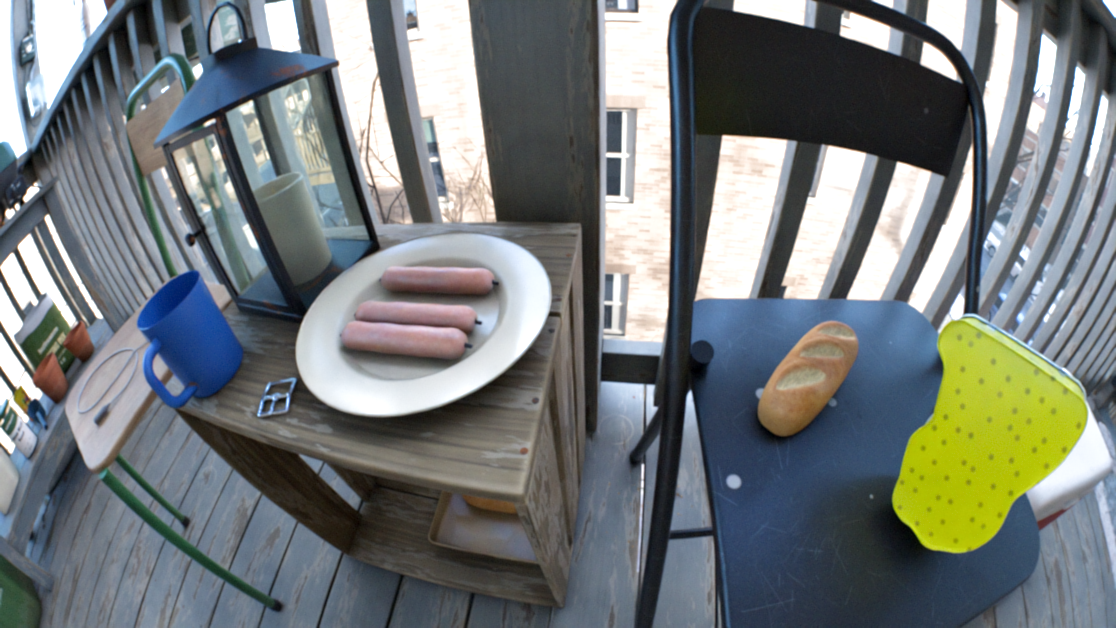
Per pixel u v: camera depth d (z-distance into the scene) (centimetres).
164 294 25.6
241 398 27.7
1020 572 14.1
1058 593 26.9
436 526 64.6
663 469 34.8
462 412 27.0
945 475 17.8
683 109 27.6
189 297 23.6
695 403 32.7
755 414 30.8
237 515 64.4
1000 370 14.6
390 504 68.8
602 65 40.4
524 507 23.9
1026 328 50.1
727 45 27.7
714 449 28.8
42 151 43.1
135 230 63.7
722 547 23.2
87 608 29.7
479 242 39.5
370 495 69.9
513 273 35.7
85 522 48.4
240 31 34.8
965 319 17.9
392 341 29.0
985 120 23.9
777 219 48.9
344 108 47.0
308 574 57.7
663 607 55.5
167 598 44.6
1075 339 47.5
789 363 29.9
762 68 29.1
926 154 31.1
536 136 42.9
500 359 27.8
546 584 58.3
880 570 19.5
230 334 29.5
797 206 46.5
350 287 35.6
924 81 25.9
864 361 33.9
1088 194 26.7
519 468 23.8
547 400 29.7
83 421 28.1
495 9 33.1
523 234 44.1
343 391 26.0
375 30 37.1
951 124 27.6
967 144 33.1
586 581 59.9
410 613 54.8
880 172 40.3
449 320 30.3
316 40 37.5
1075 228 32.4
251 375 29.7
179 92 30.2
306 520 50.4
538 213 49.9
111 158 49.3
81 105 36.7
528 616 55.5
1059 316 44.6
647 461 76.8
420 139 49.1
